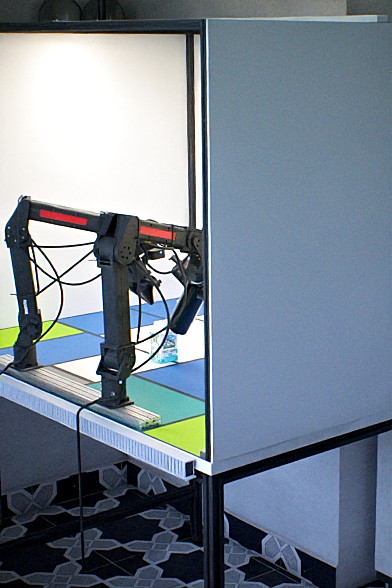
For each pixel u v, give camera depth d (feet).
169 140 12.767
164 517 14.577
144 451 8.475
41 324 9.989
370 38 8.356
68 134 11.885
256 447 8.279
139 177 12.579
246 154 7.746
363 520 12.574
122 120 12.304
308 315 8.409
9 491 14.486
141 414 8.869
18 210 9.683
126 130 12.360
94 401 8.992
